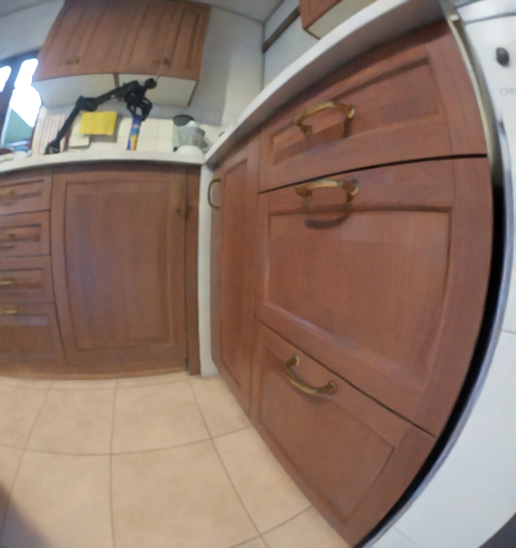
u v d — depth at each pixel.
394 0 0.094
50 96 0.696
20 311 0.536
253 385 0.546
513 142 0.053
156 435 0.576
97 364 0.730
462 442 0.084
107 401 0.667
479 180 0.109
